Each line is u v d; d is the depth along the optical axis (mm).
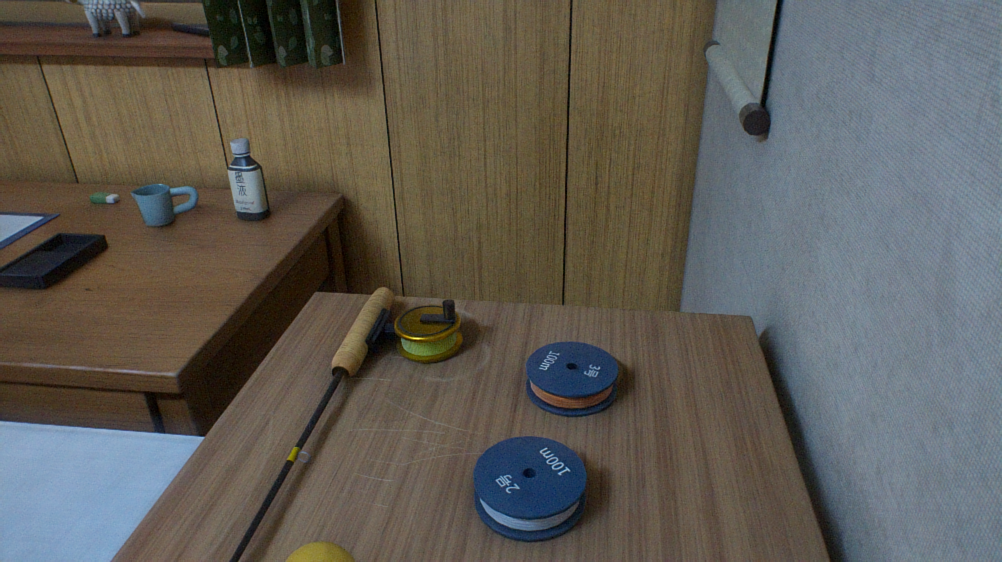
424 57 1208
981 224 307
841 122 493
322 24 1127
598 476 477
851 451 443
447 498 463
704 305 1060
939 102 351
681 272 1326
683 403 544
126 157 1379
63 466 673
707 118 1130
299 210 1256
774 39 704
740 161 842
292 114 1290
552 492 436
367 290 1443
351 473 485
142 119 1337
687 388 560
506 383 570
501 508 425
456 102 1236
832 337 488
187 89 1296
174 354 864
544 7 1144
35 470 669
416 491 469
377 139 1289
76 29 1383
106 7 1267
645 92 1183
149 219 1190
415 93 1239
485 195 1310
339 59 1173
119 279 1038
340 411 543
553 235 1328
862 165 449
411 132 1273
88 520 613
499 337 630
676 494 462
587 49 1165
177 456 681
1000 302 290
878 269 415
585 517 446
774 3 683
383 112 1263
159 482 651
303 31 1168
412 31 1191
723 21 978
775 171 670
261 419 537
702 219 1125
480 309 673
